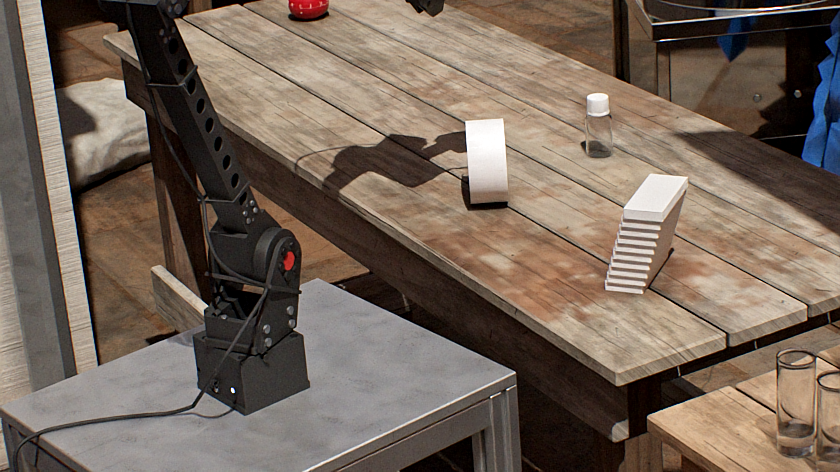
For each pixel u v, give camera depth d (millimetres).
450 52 3034
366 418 2061
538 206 2437
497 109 2776
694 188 2454
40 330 3341
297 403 2104
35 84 3278
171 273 3382
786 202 2393
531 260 2289
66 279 3427
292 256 2094
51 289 3320
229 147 2001
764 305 2133
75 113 4805
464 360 2168
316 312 2311
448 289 2362
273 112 2836
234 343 2017
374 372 2157
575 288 2209
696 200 2418
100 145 4706
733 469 1878
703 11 4173
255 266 2071
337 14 3265
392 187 2533
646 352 2051
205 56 3107
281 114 2825
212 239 2078
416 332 2241
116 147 4741
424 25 3174
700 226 2343
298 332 2116
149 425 2083
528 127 2700
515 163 2578
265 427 2060
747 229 2325
